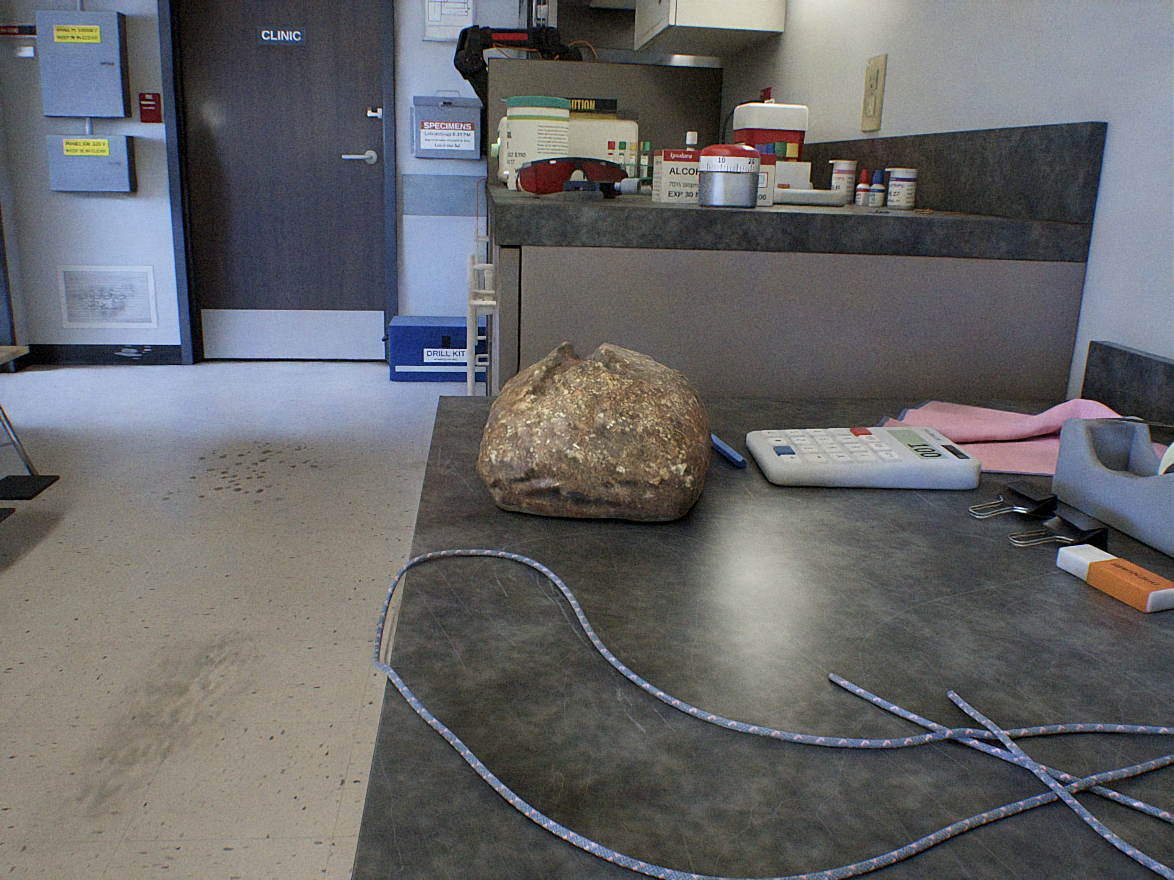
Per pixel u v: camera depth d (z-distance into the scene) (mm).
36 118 4154
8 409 3614
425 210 4453
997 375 958
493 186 2003
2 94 4109
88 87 4053
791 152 1277
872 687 377
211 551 2340
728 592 462
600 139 2078
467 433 729
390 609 2066
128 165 4171
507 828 289
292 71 4306
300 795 1434
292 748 1552
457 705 356
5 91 4108
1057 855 281
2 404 3686
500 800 302
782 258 901
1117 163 888
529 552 504
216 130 4338
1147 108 844
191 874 1257
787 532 544
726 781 315
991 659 402
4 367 4240
